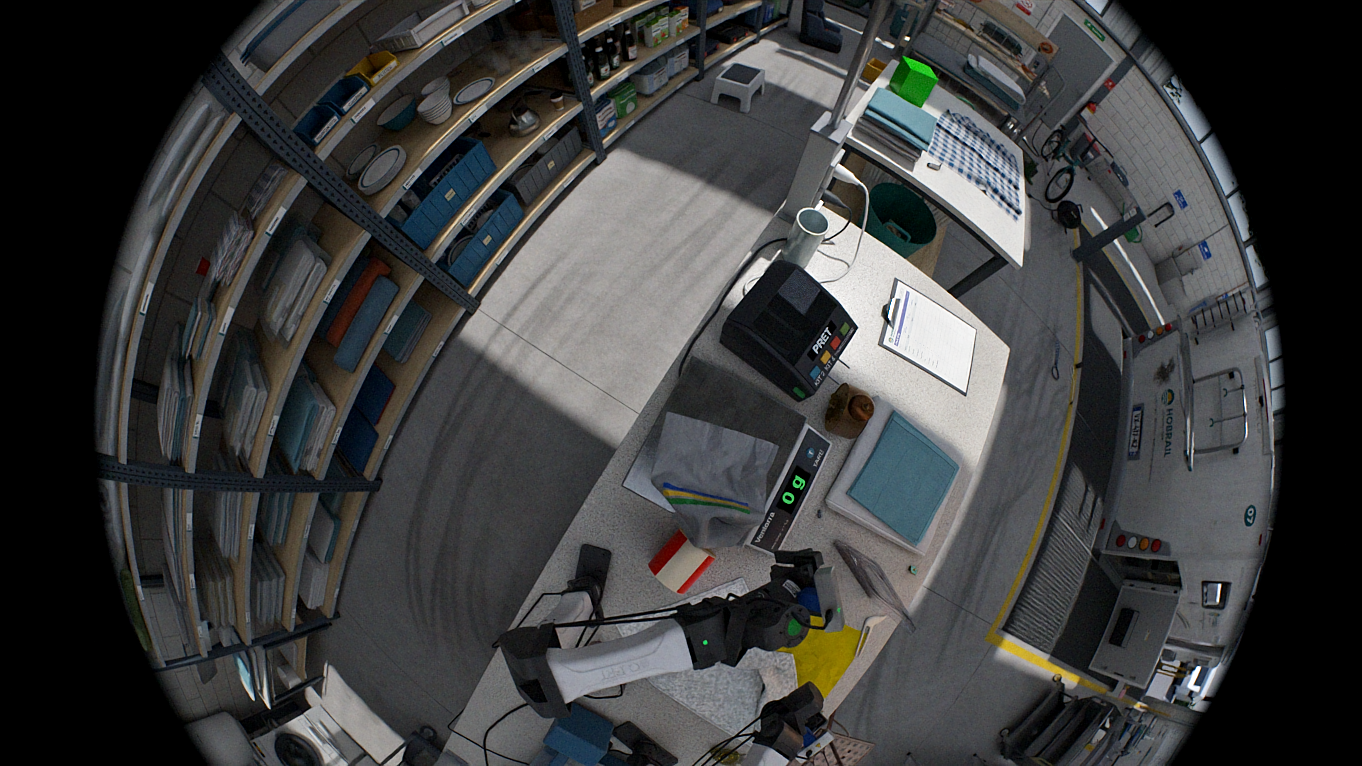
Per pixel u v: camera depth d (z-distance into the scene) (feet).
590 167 6.426
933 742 4.769
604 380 5.800
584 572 2.552
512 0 2.121
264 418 2.595
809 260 2.830
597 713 2.400
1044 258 6.443
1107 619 4.956
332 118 1.610
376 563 5.262
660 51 5.071
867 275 2.945
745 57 7.166
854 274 2.943
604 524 2.639
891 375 2.819
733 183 6.375
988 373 2.842
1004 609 5.225
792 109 6.794
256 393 2.415
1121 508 5.064
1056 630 5.070
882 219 5.558
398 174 3.045
